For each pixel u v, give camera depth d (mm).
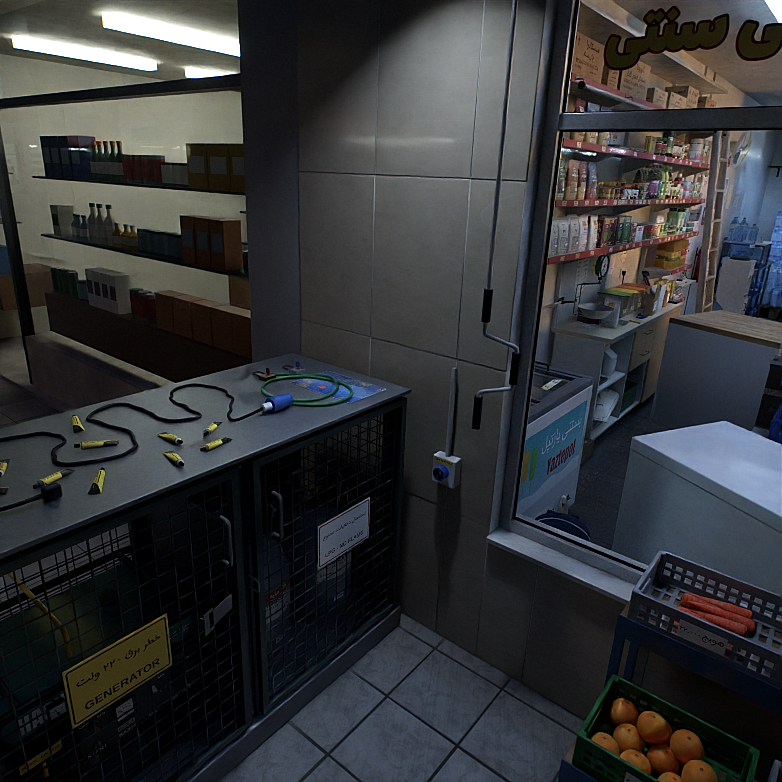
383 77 2012
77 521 1287
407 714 2115
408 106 1977
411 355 2223
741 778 1452
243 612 1761
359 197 2200
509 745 2015
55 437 1674
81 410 1863
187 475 1498
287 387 2137
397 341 2249
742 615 1602
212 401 1980
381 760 1945
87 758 1613
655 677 1904
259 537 1738
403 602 2578
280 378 2204
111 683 1450
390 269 2188
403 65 1952
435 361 2159
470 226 1938
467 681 2264
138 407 1883
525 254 1893
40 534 1237
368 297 2288
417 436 2299
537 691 2224
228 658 1775
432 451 2269
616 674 1662
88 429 1733
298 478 2372
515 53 1713
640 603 1562
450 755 1974
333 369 2354
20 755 1498
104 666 1423
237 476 1615
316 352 2549
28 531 1245
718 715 1801
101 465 1529
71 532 1297
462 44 1807
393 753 1970
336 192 2264
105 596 1772
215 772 1831
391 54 1971
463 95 1845
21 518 1289
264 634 1859
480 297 1977
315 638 2306
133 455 1589
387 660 2347
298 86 2258
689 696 1846
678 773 1464
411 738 2025
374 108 2065
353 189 2209
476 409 1896
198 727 1886
